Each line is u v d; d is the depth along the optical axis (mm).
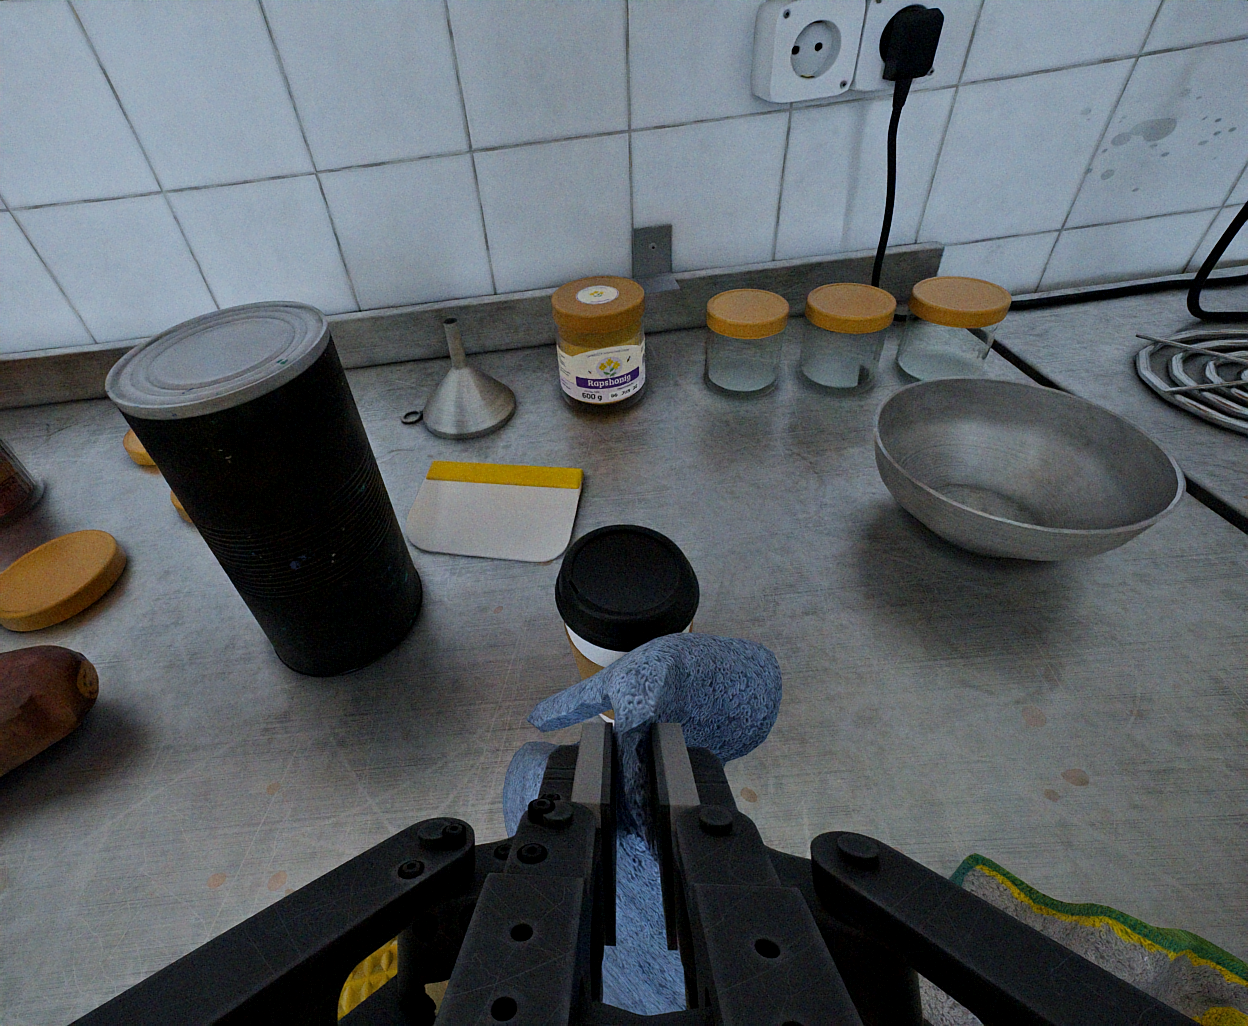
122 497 534
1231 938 235
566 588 265
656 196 594
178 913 279
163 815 313
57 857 305
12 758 320
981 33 524
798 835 273
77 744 351
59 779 336
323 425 289
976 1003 64
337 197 585
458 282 641
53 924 282
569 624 265
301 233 605
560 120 551
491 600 398
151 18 498
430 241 614
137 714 362
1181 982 214
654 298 635
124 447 570
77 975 266
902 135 569
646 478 475
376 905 77
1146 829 263
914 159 582
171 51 512
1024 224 624
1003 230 627
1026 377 521
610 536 290
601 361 518
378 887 80
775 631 356
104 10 495
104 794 326
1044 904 230
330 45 512
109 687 379
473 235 612
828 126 562
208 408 251
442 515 460
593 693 155
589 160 573
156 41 507
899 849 265
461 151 564
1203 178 605
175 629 409
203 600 427
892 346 584
